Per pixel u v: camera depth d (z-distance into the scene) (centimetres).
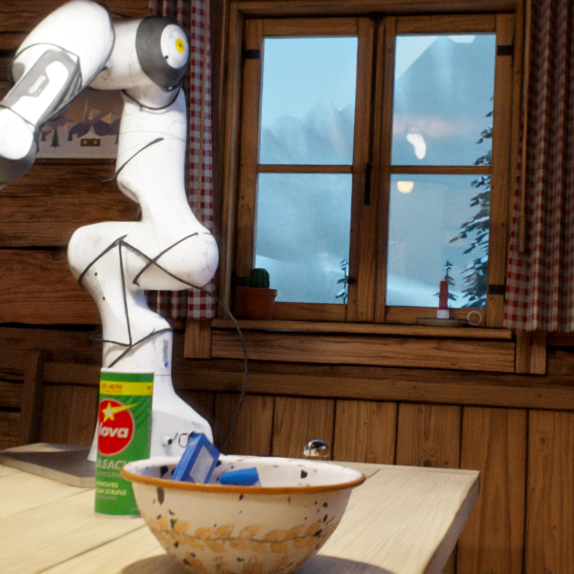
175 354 284.7
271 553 107.1
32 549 120.1
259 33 290.9
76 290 291.0
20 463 184.8
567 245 255.6
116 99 290.2
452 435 264.5
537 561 256.3
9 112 153.1
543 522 257.3
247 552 106.4
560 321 252.1
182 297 276.0
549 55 256.8
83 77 171.5
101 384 144.2
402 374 272.5
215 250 186.3
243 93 291.0
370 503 162.6
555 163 256.9
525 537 257.7
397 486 182.5
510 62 277.0
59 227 292.8
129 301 188.0
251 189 289.3
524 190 254.4
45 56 162.8
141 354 184.5
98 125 290.9
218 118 283.1
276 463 125.5
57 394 286.3
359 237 282.8
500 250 275.3
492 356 266.2
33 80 158.9
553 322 249.0
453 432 264.6
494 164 276.6
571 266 251.3
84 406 284.3
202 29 273.1
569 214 255.7
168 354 188.0
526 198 257.2
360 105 284.4
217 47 284.1
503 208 275.7
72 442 283.4
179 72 183.6
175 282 185.0
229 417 276.2
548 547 256.2
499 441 262.1
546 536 256.7
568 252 254.6
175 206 186.5
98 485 143.2
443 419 265.5
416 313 278.9
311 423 271.8
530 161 259.0
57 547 121.7
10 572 108.7
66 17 173.2
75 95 158.6
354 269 282.7
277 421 273.6
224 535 105.5
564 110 255.4
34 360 283.5
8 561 113.7
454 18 280.5
